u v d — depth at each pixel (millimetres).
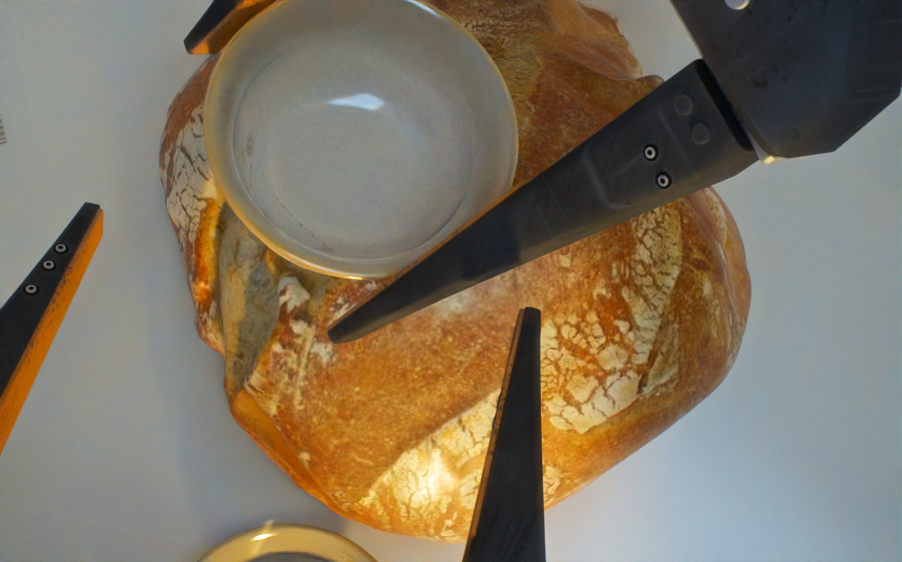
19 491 601
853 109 341
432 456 533
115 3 638
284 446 547
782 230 622
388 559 597
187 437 605
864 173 627
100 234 422
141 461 603
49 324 392
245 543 559
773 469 604
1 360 376
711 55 347
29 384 387
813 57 333
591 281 526
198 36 448
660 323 539
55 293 395
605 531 600
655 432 562
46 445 604
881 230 622
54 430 605
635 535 599
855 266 620
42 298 392
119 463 603
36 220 621
